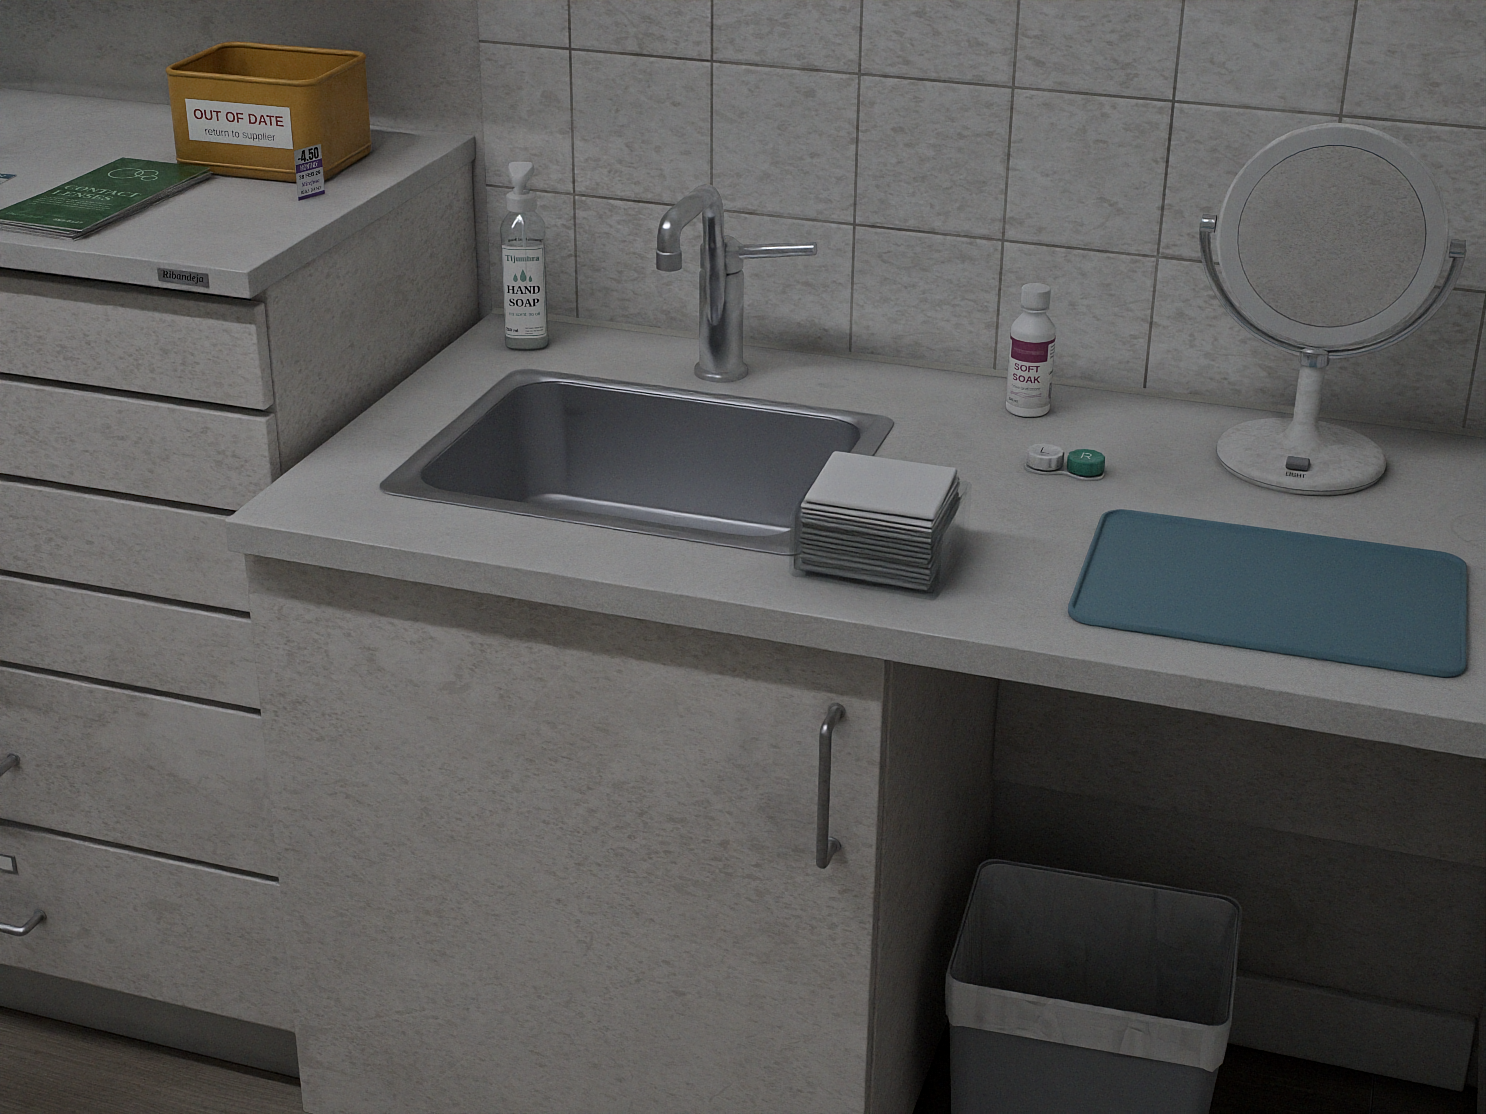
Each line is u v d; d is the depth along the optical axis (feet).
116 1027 7.730
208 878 7.025
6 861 7.290
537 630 5.803
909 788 6.056
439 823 6.211
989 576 5.630
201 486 6.335
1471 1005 7.414
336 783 6.272
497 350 7.101
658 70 6.861
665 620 5.577
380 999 6.595
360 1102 6.821
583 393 6.834
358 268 6.555
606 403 6.823
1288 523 5.941
